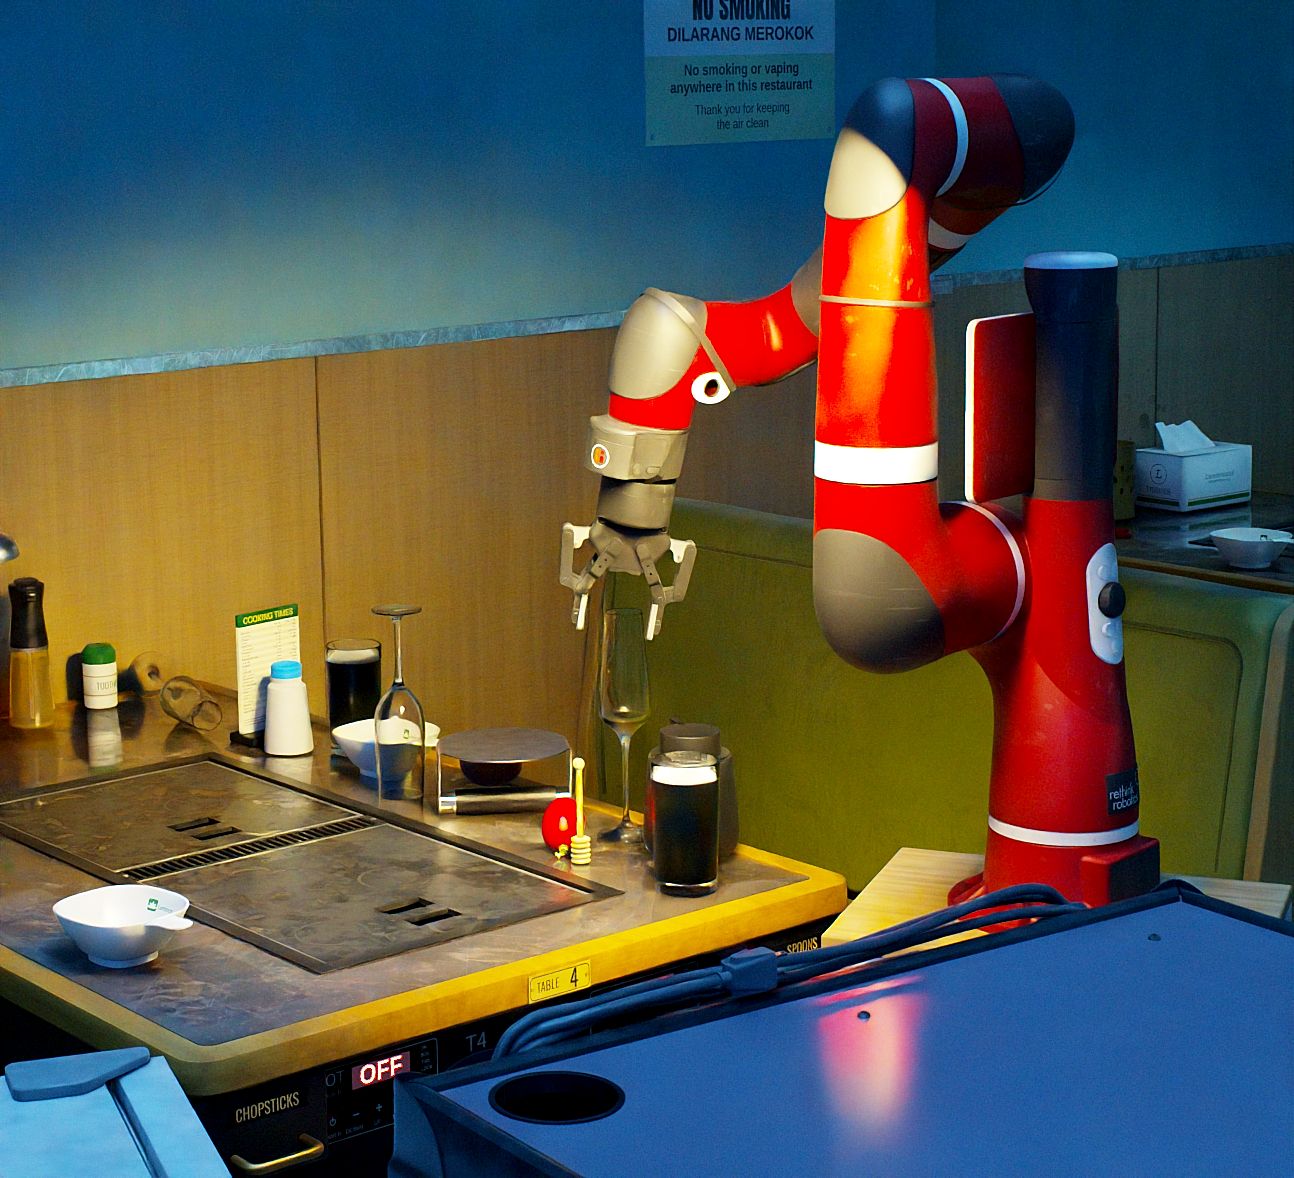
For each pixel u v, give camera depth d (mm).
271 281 3705
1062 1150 1223
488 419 3941
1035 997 1427
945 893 2518
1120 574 3332
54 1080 1856
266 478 3712
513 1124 1270
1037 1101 1282
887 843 3599
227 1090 2218
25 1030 2465
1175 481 4800
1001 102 2279
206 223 3630
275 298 3712
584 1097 1380
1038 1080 1309
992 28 4658
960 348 4670
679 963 2614
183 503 3634
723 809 2704
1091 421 2350
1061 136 2304
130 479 3579
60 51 3466
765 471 4301
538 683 4058
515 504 3991
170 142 3581
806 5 4264
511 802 2920
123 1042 2288
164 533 3621
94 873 2743
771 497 4316
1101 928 1539
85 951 2458
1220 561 4313
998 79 2298
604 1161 1224
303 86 3701
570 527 2647
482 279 3931
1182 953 1492
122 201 3547
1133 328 4953
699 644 3896
